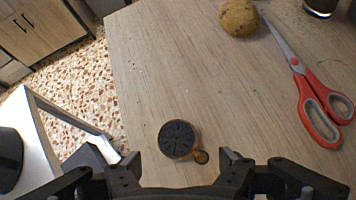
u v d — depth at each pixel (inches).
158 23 13.51
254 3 12.13
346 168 5.77
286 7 11.23
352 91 7.34
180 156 8.16
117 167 4.30
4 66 64.37
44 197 2.58
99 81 60.46
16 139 19.44
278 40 9.81
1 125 22.67
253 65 9.85
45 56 68.48
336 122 6.80
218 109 9.19
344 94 7.45
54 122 56.96
